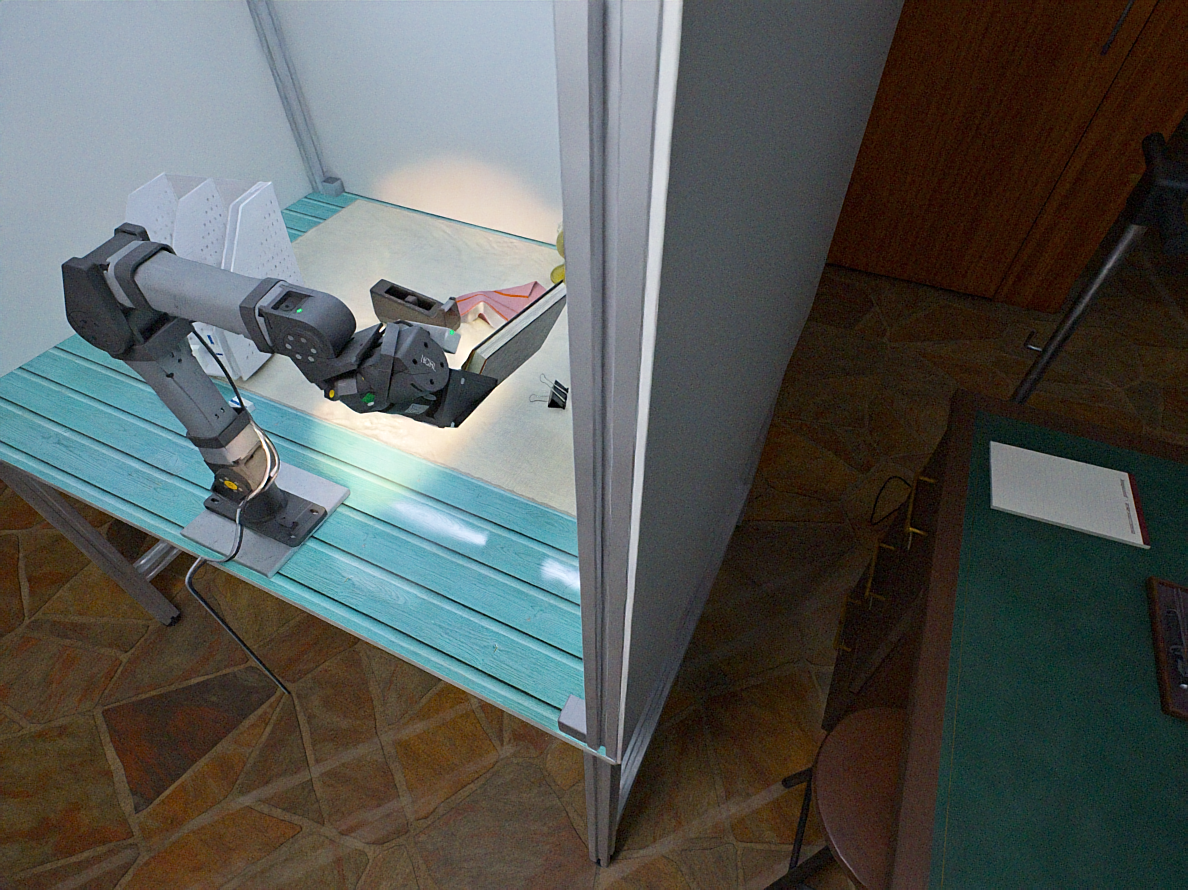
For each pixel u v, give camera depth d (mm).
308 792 1456
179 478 1068
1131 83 2080
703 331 390
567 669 843
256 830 1407
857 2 535
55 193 1225
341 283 1452
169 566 1858
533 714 804
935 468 1204
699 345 393
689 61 219
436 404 781
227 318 661
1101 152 2226
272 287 661
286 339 646
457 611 901
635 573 445
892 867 694
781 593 1785
